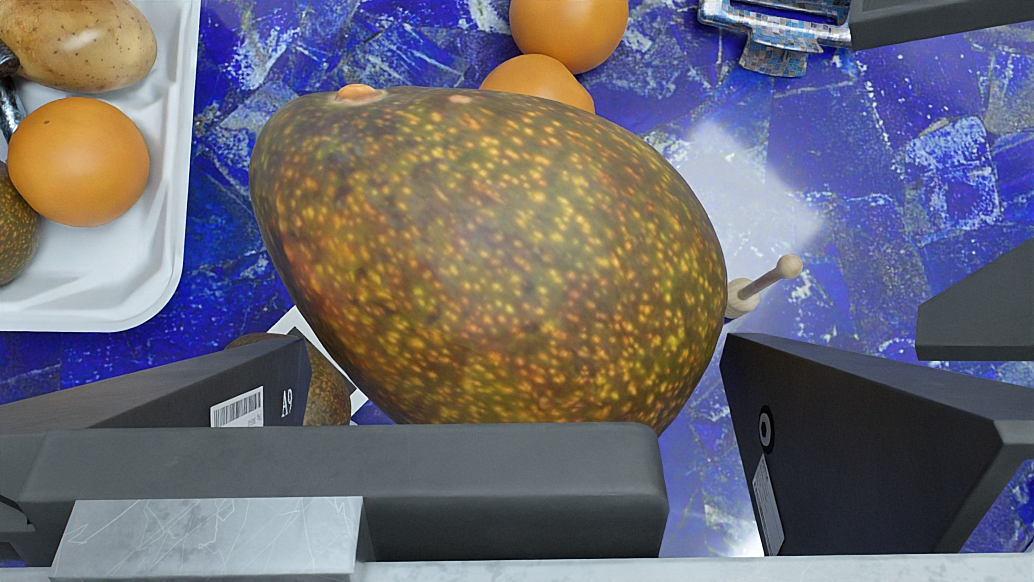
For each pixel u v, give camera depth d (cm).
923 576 7.1
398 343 14.5
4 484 7.7
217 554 6.7
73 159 45.7
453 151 14.4
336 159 14.5
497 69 50.0
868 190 55.4
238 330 52.5
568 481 7.2
